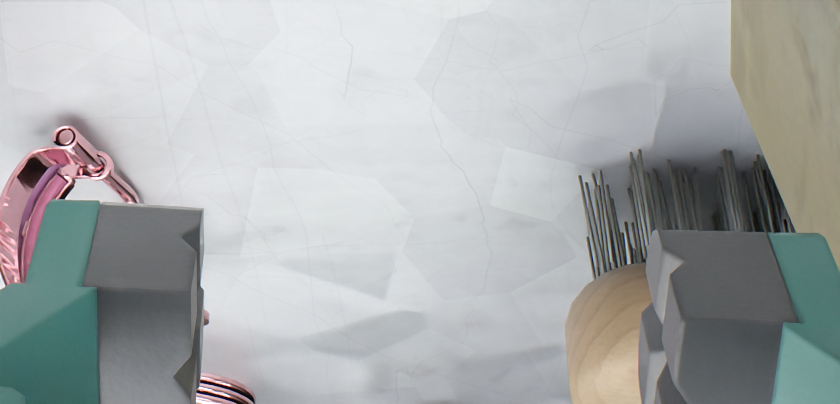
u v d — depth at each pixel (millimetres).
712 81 305
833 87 220
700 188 330
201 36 307
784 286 170
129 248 179
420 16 298
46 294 172
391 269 359
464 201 339
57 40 311
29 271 175
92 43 311
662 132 317
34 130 332
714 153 321
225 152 333
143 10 303
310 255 358
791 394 166
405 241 351
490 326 374
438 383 394
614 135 319
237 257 361
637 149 322
